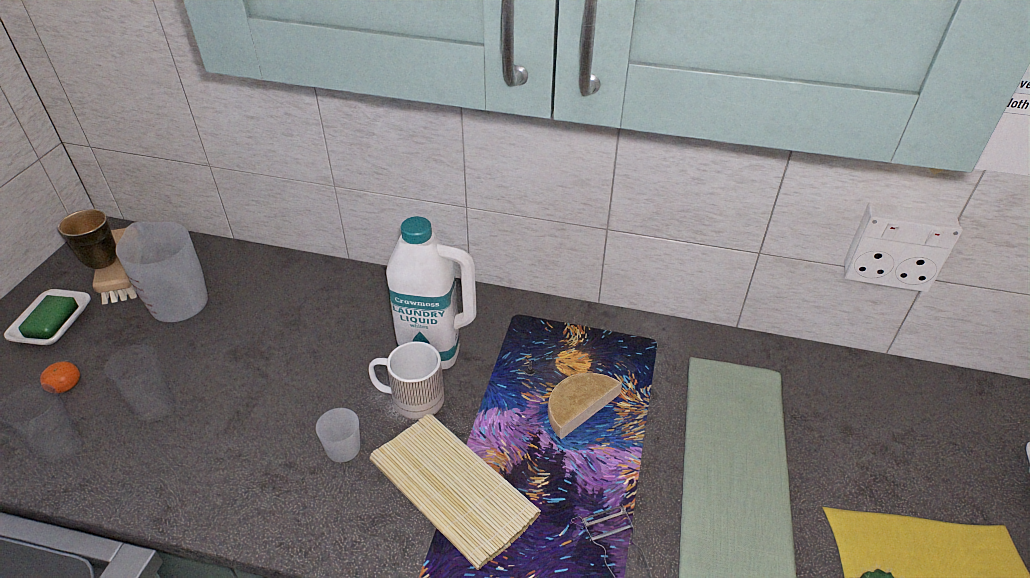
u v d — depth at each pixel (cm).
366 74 77.2
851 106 66.8
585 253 128.1
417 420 114.6
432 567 96.8
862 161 104.3
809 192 109.5
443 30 72.5
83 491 105.4
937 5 60.5
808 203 110.8
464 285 111.5
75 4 119.9
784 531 100.4
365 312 132.3
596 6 62.4
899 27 62.3
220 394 118.3
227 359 123.8
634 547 98.4
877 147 68.8
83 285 137.1
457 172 123.2
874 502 104.8
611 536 100.1
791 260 118.4
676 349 126.1
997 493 106.2
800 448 111.4
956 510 104.1
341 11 73.9
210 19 77.5
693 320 131.3
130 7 117.6
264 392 118.6
